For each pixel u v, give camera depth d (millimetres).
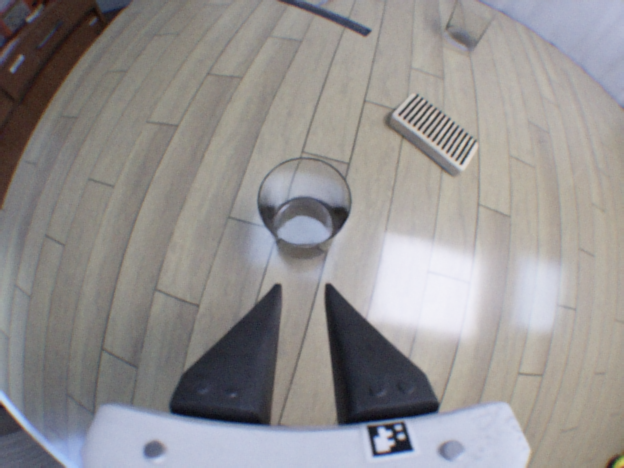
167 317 306
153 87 386
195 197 341
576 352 293
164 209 337
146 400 280
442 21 447
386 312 313
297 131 365
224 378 75
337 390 88
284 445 51
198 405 64
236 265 323
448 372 295
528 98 405
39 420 248
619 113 451
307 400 288
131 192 342
